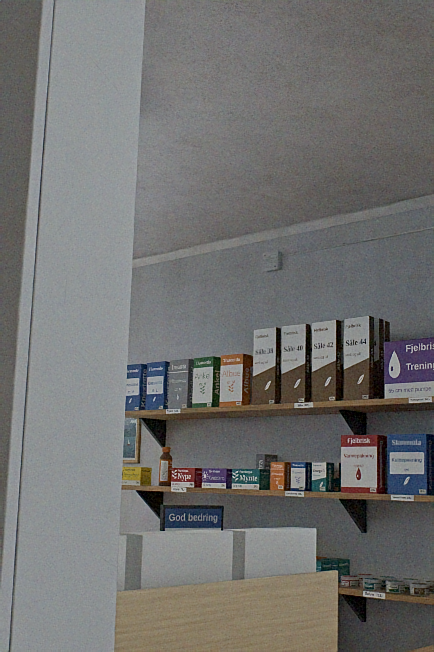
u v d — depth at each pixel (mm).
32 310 320
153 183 3181
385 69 2255
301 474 3148
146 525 3981
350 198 3283
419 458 2840
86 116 350
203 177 3103
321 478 3086
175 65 2269
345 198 3285
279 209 3441
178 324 4046
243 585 656
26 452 312
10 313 319
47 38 338
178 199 3354
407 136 2684
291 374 3249
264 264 3703
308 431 3457
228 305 3853
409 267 3264
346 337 3110
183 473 3539
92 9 358
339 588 2937
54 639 312
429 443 2846
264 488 3294
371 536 3192
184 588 609
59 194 335
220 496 3711
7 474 305
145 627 578
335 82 2338
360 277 3406
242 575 686
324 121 2593
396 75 2287
